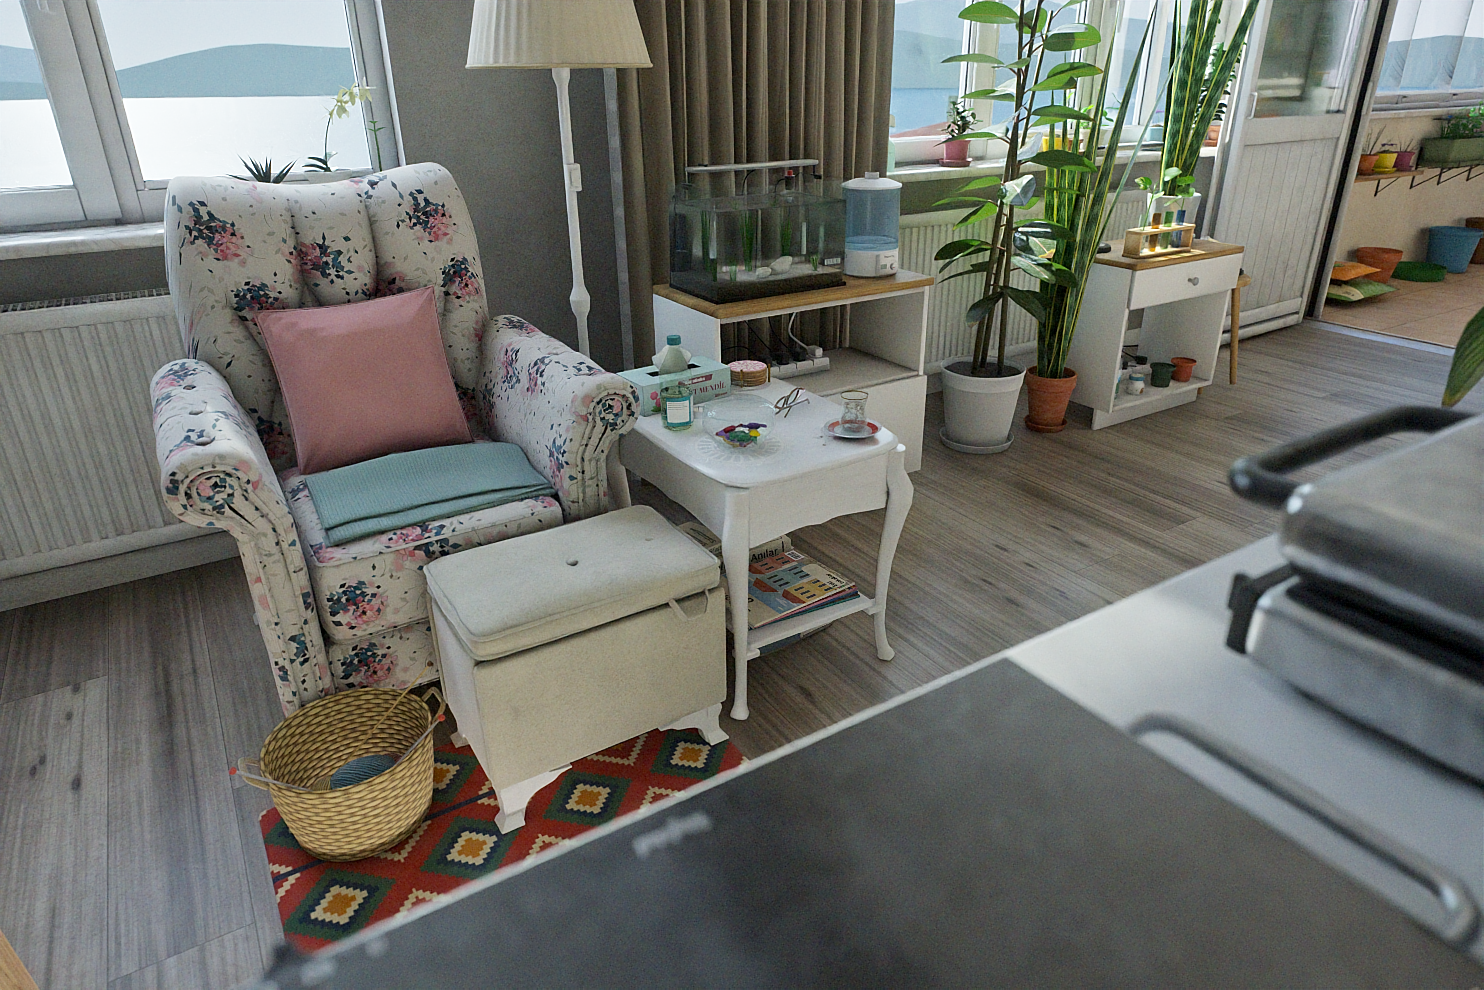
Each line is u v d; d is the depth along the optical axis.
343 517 1.671
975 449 3.123
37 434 2.082
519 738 1.529
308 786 1.637
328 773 1.672
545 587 1.534
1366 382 3.806
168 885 1.490
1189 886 0.370
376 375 1.940
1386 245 5.731
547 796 1.659
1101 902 0.363
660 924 0.355
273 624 1.567
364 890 1.471
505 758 1.527
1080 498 2.802
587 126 2.637
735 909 0.361
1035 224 2.789
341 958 0.343
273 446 1.997
